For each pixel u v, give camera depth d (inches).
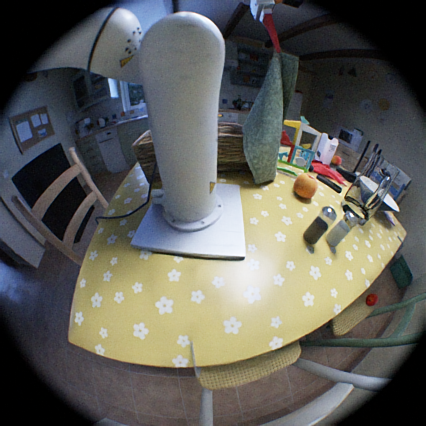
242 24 22.20
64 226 32.26
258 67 54.51
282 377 15.21
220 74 3.74
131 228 9.93
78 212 14.98
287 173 16.43
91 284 6.29
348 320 11.25
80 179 64.13
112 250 8.37
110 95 46.76
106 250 8.31
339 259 7.84
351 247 8.50
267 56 42.69
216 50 2.56
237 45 36.84
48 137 28.80
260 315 5.91
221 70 3.58
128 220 10.53
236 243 8.61
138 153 11.06
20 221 19.00
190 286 7.12
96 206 56.20
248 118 11.65
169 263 8.07
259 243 9.22
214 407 10.76
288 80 7.37
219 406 10.98
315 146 12.06
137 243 8.37
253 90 69.58
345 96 38.53
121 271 7.34
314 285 6.76
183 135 5.09
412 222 18.90
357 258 7.63
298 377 14.10
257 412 8.67
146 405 8.80
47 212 25.07
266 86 7.98
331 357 15.23
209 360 4.29
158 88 3.41
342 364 12.10
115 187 68.16
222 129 20.19
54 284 25.05
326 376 4.33
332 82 41.01
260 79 61.45
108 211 11.33
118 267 7.51
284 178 16.11
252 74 56.13
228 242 8.66
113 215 10.94
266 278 7.43
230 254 8.05
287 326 5.28
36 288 20.11
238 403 11.41
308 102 72.69
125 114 67.73
